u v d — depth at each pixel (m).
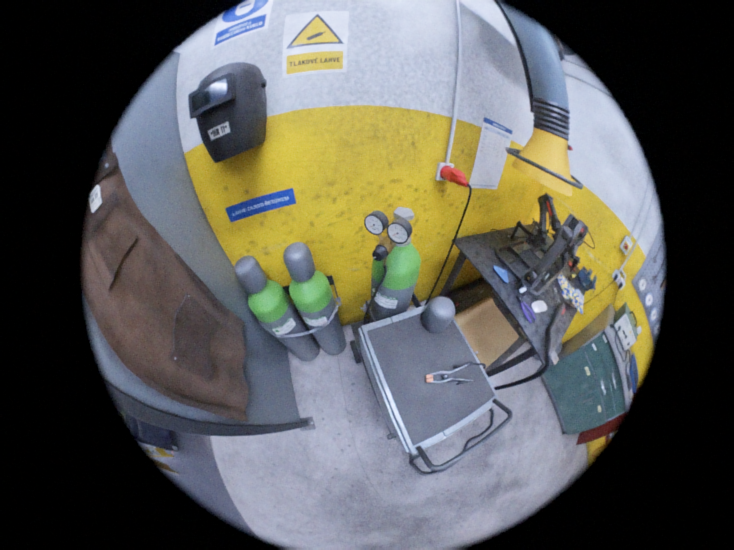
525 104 0.491
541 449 0.450
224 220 0.555
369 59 0.324
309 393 1.064
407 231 0.441
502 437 0.713
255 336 0.758
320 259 0.893
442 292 1.233
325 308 0.818
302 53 0.246
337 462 0.706
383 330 0.694
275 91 0.322
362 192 0.716
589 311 0.739
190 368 0.230
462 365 0.557
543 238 0.861
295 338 0.928
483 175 0.832
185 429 0.112
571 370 0.641
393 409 0.485
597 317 0.621
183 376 0.203
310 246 0.816
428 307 0.654
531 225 1.185
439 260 1.272
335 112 0.451
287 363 1.076
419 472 0.628
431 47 0.292
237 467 0.453
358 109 0.465
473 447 0.302
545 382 0.921
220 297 0.540
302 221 0.712
